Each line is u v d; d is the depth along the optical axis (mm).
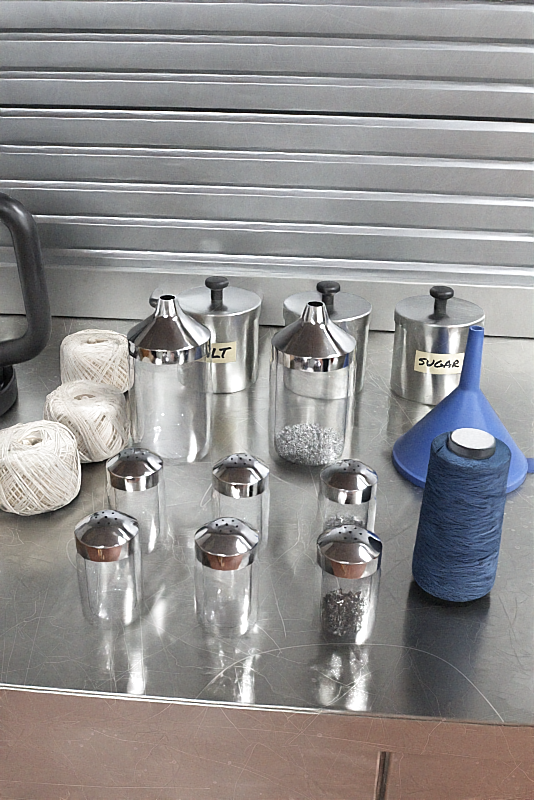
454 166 928
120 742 538
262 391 856
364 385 872
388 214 957
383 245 974
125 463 585
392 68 896
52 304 1026
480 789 530
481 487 523
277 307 1004
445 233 965
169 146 946
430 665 516
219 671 510
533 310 979
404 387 841
